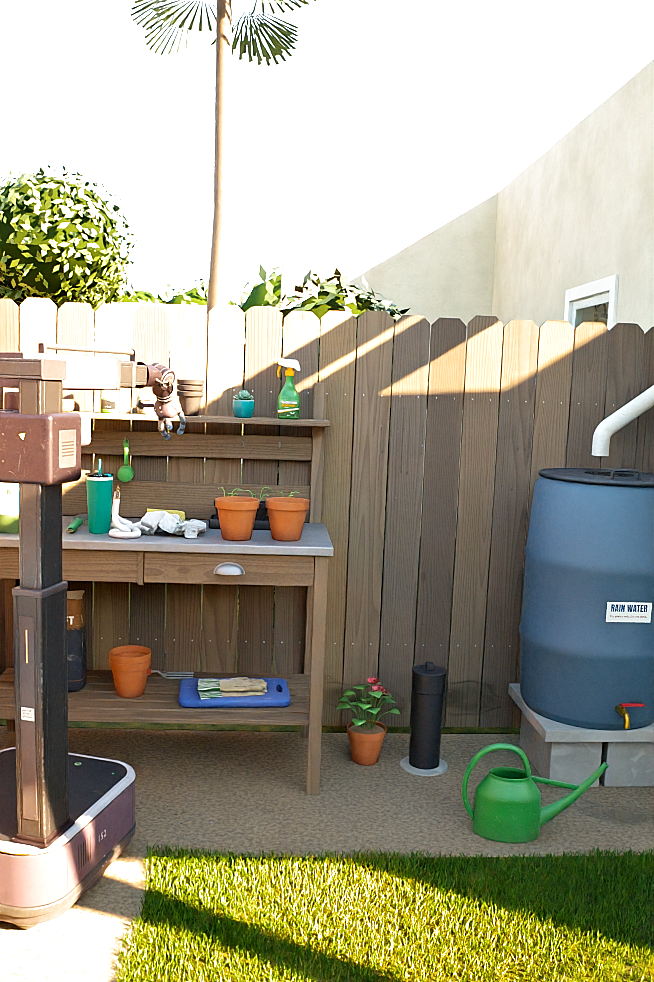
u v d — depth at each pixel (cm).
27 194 925.8
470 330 340.0
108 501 297.2
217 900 236.3
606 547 296.3
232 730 361.2
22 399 202.5
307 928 225.4
